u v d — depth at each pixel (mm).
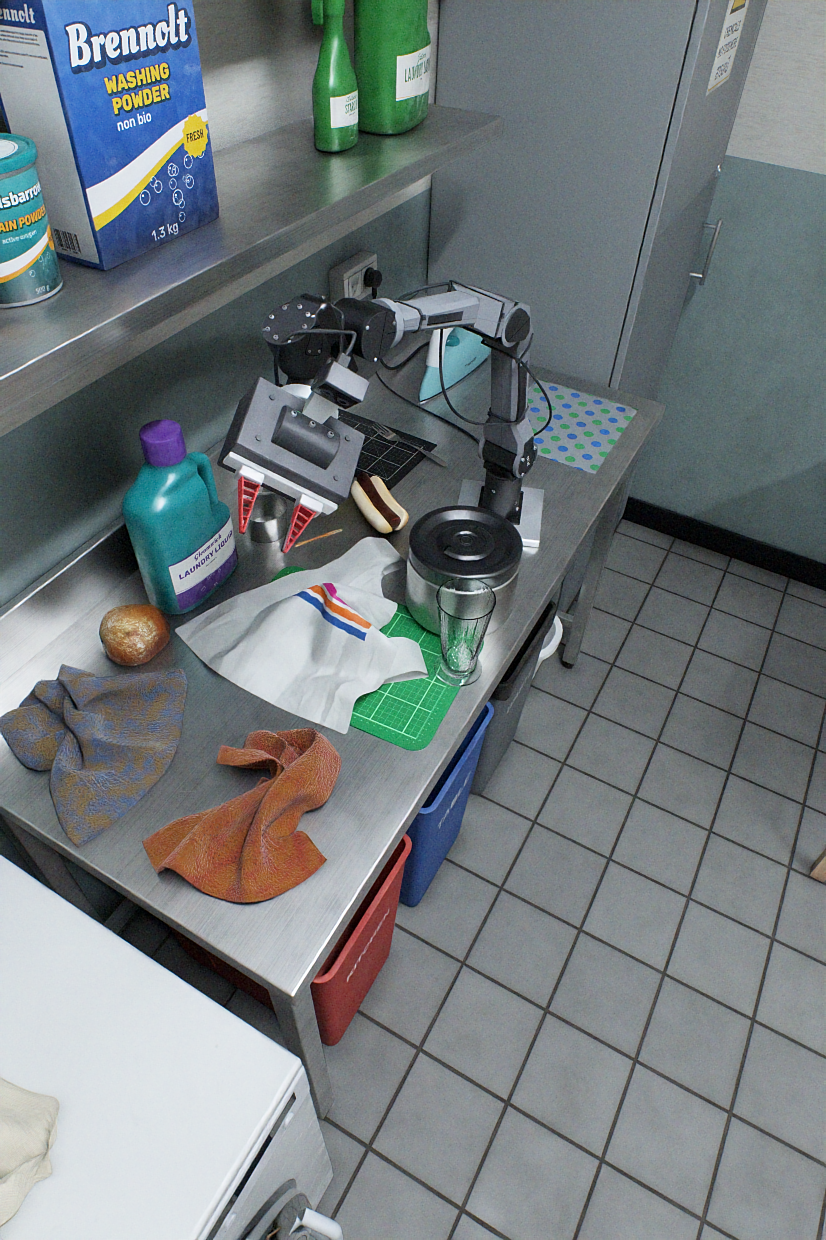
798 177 1889
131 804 964
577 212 1547
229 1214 767
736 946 1736
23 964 855
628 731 2144
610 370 1728
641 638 2389
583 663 2311
